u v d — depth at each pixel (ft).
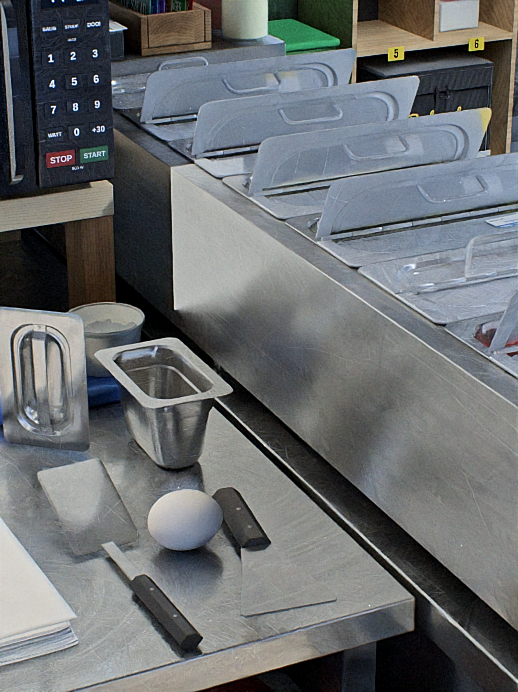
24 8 6.549
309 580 5.450
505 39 18.570
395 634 5.396
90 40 6.718
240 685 6.135
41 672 4.998
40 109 6.731
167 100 7.516
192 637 5.097
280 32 17.773
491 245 6.030
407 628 5.409
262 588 5.405
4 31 6.412
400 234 6.195
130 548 5.671
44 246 8.452
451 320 5.380
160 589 5.366
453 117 6.720
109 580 5.480
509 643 5.132
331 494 6.020
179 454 6.141
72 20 6.647
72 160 6.867
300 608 5.320
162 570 5.537
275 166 6.530
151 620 5.258
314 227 6.320
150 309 7.664
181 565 5.566
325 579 5.481
